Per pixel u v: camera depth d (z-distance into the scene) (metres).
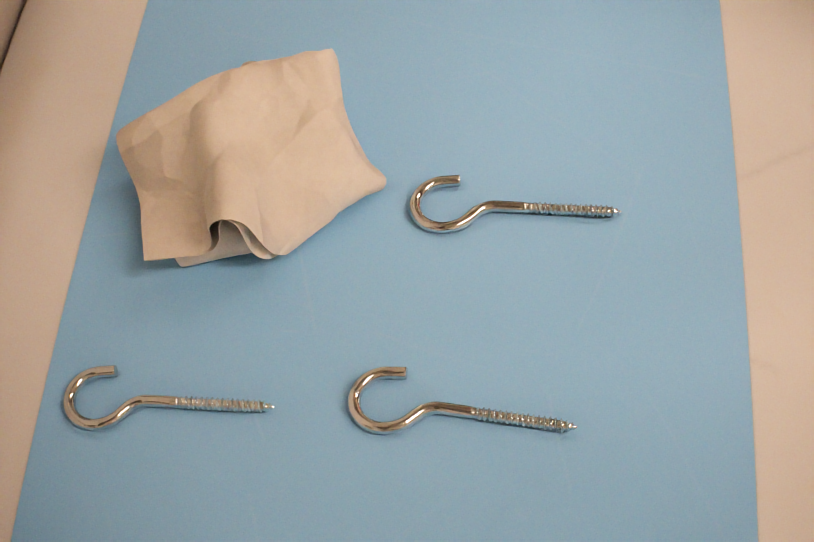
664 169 0.677
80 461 0.608
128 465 0.604
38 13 0.793
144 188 0.669
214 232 0.643
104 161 0.715
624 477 0.580
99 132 0.729
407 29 0.751
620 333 0.623
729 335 0.617
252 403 0.611
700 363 0.609
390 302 0.645
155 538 0.581
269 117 0.660
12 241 0.690
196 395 0.624
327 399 0.617
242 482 0.595
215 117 0.645
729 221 0.654
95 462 0.607
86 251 0.680
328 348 0.633
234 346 0.638
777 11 0.736
